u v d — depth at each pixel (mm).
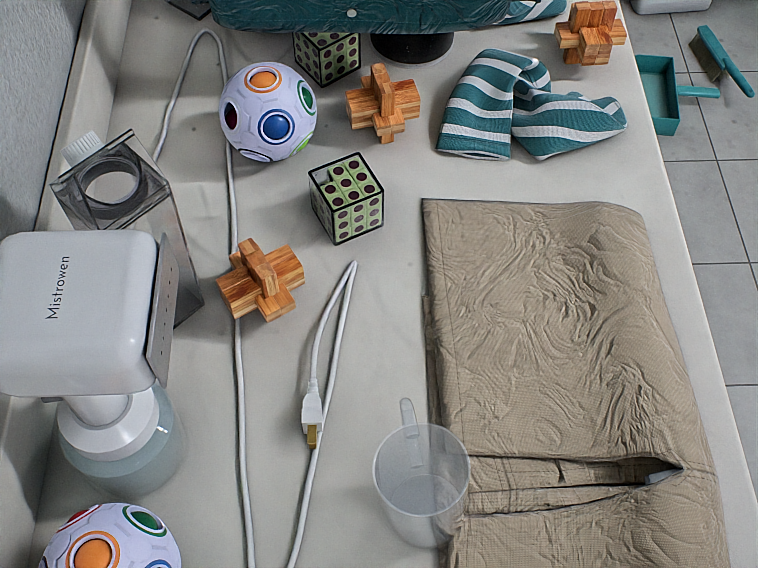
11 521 640
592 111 869
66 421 629
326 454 719
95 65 875
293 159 894
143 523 609
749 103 2172
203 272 818
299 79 840
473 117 905
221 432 730
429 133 913
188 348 773
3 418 640
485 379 743
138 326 485
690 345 775
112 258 504
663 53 2270
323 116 926
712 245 1935
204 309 795
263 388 752
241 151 851
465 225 842
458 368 748
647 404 704
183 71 956
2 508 624
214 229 845
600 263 787
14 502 646
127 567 579
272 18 844
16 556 647
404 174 883
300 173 883
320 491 702
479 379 743
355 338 779
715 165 2062
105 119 905
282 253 766
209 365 764
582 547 664
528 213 850
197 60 973
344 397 747
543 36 994
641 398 710
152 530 606
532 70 921
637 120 923
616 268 778
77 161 620
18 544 651
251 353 771
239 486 704
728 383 1749
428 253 821
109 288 493
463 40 991
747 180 2037
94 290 492
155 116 926
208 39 992
